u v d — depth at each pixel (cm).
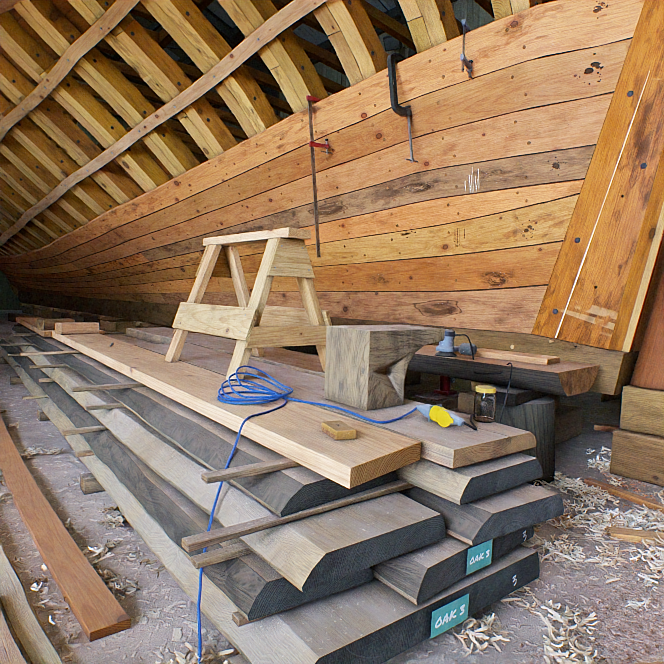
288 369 290.4
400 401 205.1
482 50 314.1
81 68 421.4
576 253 302.7
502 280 337.4
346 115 376.3
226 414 185.5
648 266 280.9
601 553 195.9
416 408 189.4
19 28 421.5
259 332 248.8
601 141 290.7
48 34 402.0
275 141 415.0
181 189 494.1
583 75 292.6
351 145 387.6
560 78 298.3
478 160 339.2
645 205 275.2
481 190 342.2
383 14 594.6
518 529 152.1
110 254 656.9
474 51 316.7
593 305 296.4
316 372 286.7
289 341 260.0
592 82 290.9
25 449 294.2
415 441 155.7
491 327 344.5
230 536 123.9
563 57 295.1
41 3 387.9
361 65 355.7
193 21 367.4
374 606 133.0
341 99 370.7
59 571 167.4
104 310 871.0
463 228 355.5
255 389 228.4
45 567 173.1
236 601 126.0
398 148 371.0
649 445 277.0
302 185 430.3
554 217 311.1
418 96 346.8
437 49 326.6
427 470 157.9
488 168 336.0
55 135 502.1
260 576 126.3
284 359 332.4
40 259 804.4
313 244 456.7
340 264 442.4
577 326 303.3
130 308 788.7
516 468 161.0
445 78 332.8
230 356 337.5
